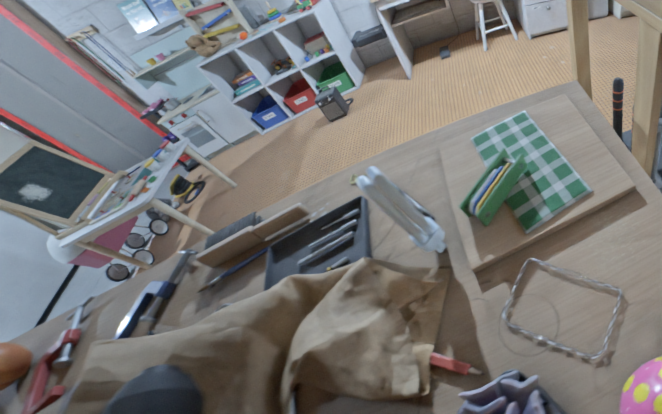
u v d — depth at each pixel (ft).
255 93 4.458
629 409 0.544
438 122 5.439
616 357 0.884
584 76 2.315
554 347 0.880
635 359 0.886
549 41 7.829
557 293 1.004
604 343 0.897
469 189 1.195
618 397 0.799
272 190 3.721
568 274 1.042
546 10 7.440
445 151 1.316
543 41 7.815
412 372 0.704
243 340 0.358
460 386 0.737
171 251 2.204
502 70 6.766
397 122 5.338
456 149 1.332
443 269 0.977
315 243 0.897
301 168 4.199
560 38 7.976
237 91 3.683
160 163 1.924
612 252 1.135
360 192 1.134
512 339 0.874
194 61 2.924
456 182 1.209
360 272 0.787
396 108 5.623
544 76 6.688
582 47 2.103
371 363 0.657
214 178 3.482
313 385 0.509
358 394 0.575
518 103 1.646
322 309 0.629
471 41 7.713
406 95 5.943
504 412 0.508
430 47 7.461
